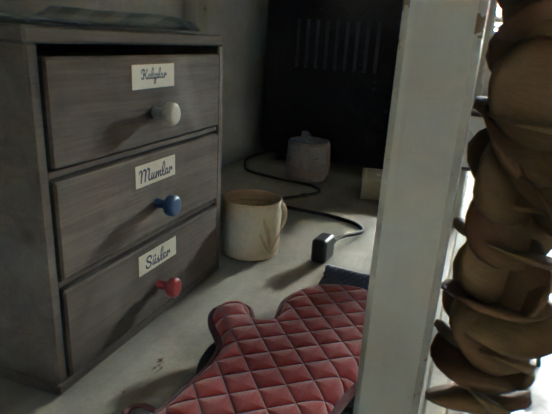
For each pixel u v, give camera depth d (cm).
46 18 39.5
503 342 22.0
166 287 55.8
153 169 52.6
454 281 24.4
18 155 39.0
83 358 47.3
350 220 93.3
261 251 75.1
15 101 37.5
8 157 39.4
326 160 116.9
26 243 41.4
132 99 47.6
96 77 42.7
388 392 24.5
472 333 22.6
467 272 22.0
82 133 42.3
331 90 123.4
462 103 19.7
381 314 23.5
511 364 22.4
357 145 124.5
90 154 43.6
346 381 43.5
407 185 21.3
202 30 101.7
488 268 22.4
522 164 20.6
